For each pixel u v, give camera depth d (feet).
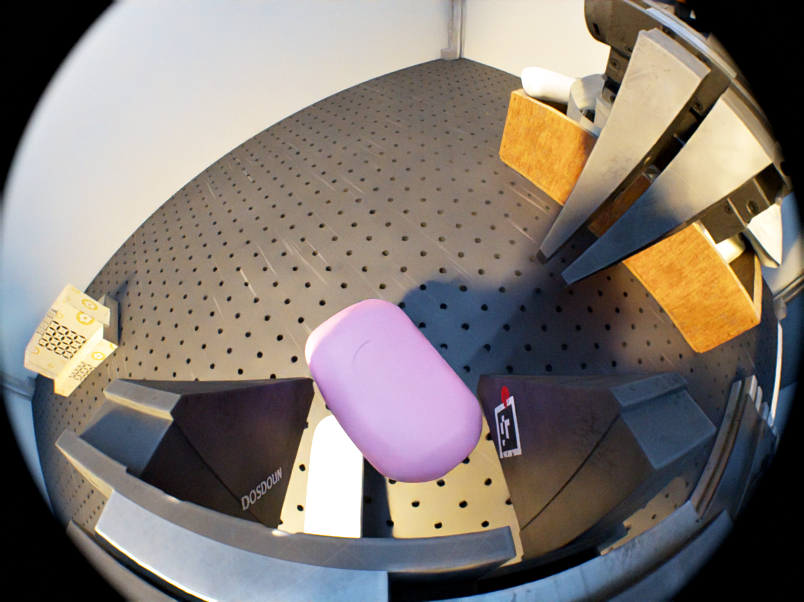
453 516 0.532
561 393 0.192
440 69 1.567
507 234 0.874
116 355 0.766
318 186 1.036
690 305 0.587
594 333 0.703
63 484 0.433
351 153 1.119
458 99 1.317
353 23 1.116
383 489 0.576
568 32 0.975
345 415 0.367
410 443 0.339
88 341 0.694
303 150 1.169
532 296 0.772
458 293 0.792
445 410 0.369
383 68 1.511
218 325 0.798
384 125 1.211
